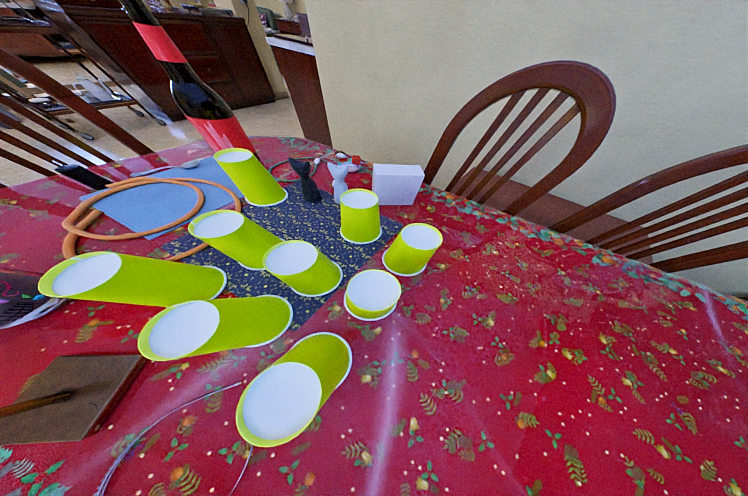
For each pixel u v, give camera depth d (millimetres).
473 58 694
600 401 231
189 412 188
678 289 353
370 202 267
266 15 2827
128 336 220
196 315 154
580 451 201
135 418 181
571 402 227
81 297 154
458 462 186
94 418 170
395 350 241
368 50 838
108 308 236
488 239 384
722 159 284
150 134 1728
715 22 443
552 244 393
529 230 411
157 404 189
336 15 792
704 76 503
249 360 219
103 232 300
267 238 253
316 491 166
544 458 195
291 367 142
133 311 236
